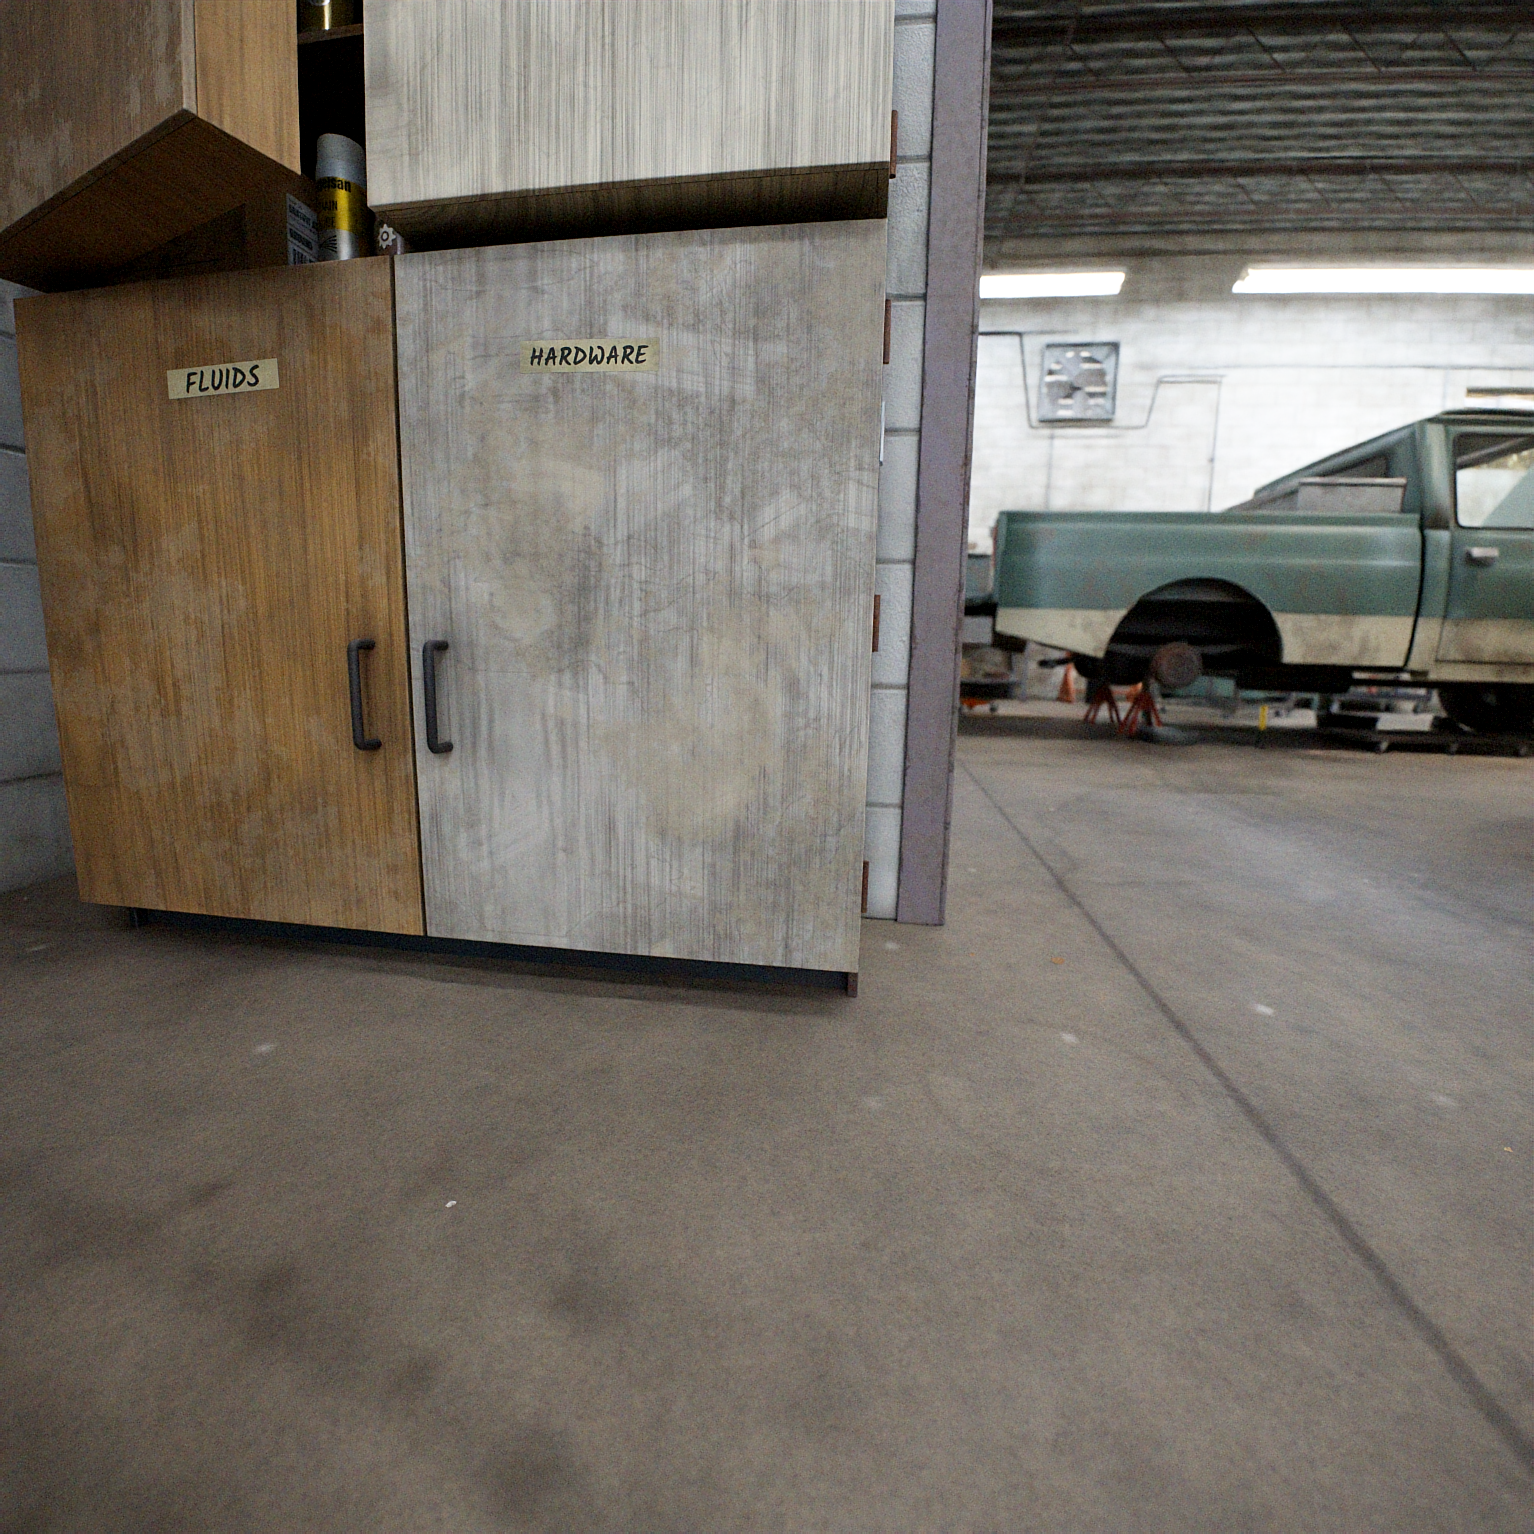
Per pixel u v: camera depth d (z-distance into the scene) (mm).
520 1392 424
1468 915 1271
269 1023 840
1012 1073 776
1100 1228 561
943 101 1011
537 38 710
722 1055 803
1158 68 4765
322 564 883
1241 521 3491
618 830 880
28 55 717
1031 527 3624
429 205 762
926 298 1058
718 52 689
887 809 1195
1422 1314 477
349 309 829
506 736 883
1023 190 5952
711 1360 449
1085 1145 660
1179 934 1175
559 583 843
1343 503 3432
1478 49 4349
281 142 685
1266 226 6482
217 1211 553
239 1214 552
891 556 1131
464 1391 423
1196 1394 427
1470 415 3442
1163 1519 360
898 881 1209
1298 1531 351
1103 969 1040
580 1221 561
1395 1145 655
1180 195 6152
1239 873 1517
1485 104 4840
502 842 906
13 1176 575
